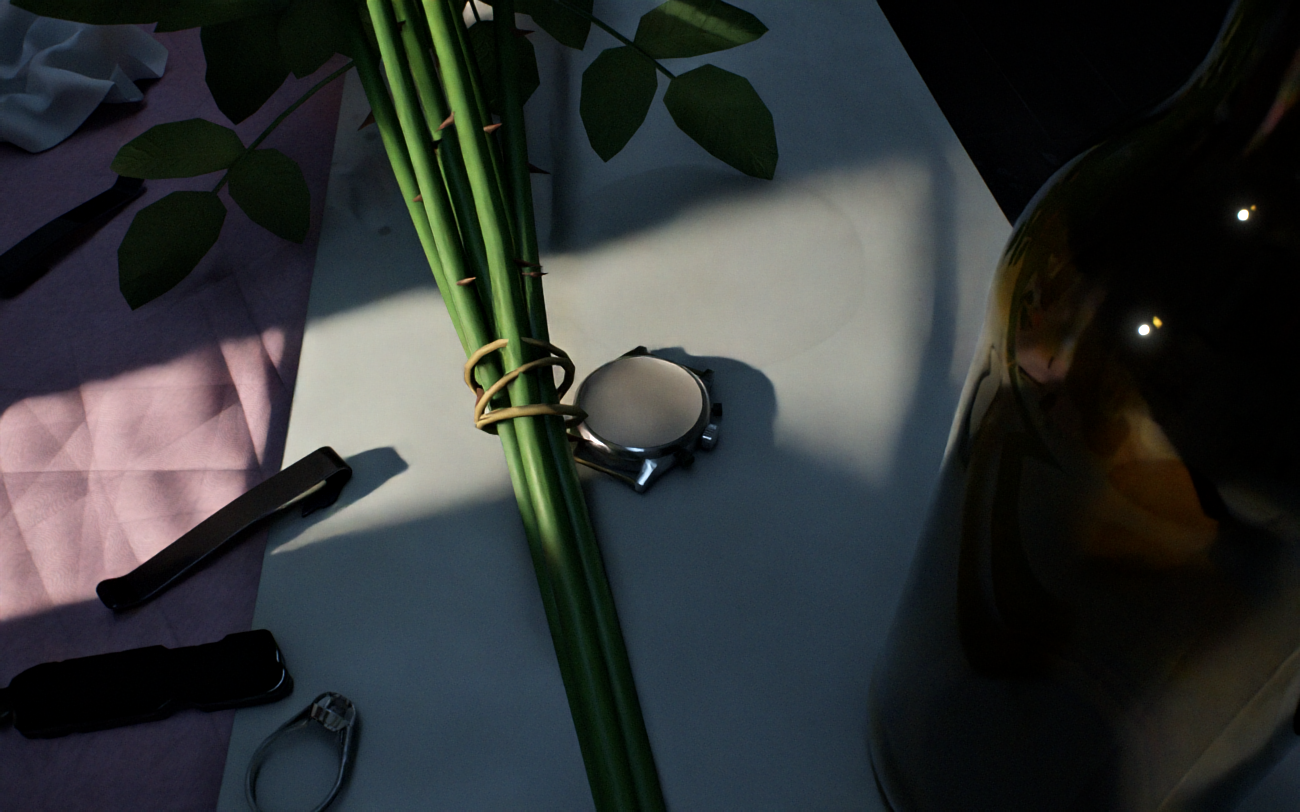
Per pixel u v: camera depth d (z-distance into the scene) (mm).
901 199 337
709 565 246
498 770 214
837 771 213
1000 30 2112
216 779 215
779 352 292
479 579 245
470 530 254
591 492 261
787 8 419
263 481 257
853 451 268
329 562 249
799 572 244
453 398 283
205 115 374
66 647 235
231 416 280
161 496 262
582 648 192
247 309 307
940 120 366
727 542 250
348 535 254
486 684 227
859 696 224
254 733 221
